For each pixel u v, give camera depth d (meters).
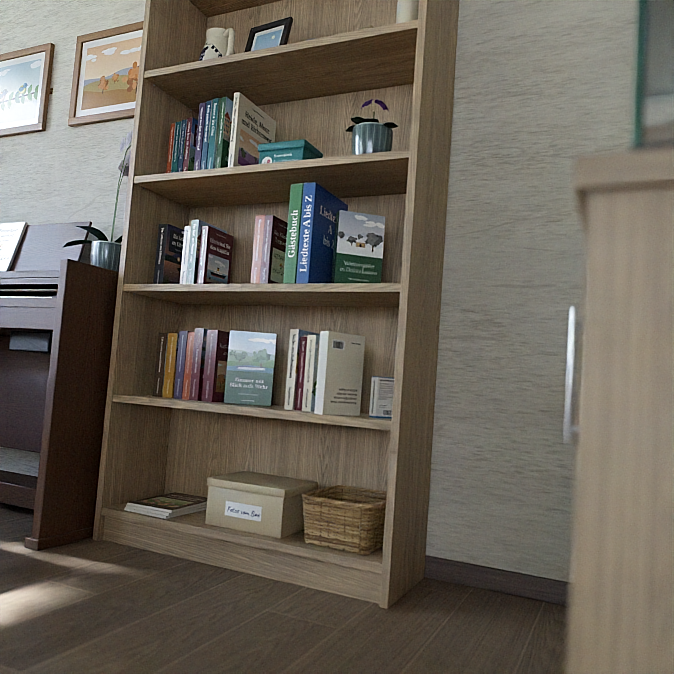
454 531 1.756
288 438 1.974
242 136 1.906
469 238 1.818
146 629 1.275
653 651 0.486
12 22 2.792
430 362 1.745
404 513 1.585
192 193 2.042
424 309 1.676
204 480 2.092
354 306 1.919
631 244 0.520
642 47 0.579
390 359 1.855
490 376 1.755
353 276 1.741
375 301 1.771
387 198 1.909
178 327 2.195
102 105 2.486
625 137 1.665
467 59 1.873
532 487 1.680
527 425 1.701
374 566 1.522
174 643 1.218
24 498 2.129
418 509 1.692
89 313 1.892
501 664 1.231
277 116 2.108
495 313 1.766
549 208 1.731
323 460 1.916
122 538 1.878
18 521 2.056
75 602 1.392
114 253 2.124
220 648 1.211
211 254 1.979
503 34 1.834
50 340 1.976
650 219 0.516
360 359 1.719
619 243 0.524
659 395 0.501
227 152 1.917
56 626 1.257
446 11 1.764
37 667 1.083
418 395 1.655
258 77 1.941
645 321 0.510
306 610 1.445
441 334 1.826
